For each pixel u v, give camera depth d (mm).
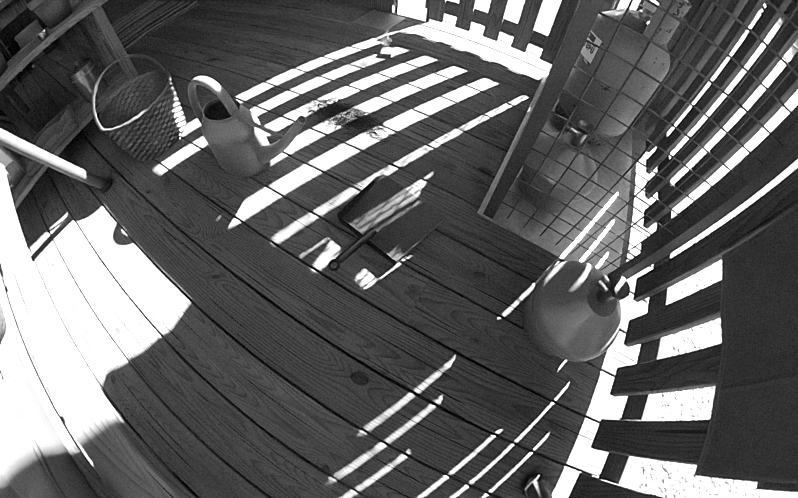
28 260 253
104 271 691
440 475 539
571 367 645
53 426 169
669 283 543
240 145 736
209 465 510
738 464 178
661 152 787
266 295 698
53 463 131
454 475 539
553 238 793
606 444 467
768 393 189
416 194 840
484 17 1109
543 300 576
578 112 891
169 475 186
